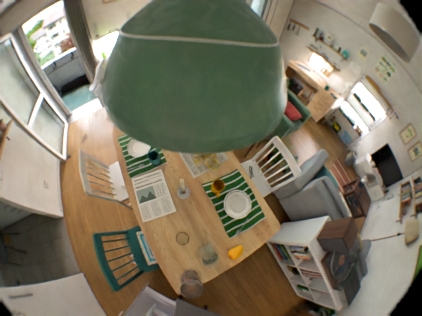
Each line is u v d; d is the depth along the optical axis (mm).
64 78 2305
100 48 1390
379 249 630
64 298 432
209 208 885
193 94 120
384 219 928
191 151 155
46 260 838
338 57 1710
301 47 2397
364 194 1312
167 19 95
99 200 1474
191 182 963
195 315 722
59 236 1105
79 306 508
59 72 2088
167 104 125
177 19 94
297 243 876
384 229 789
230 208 886
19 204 583
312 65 2413
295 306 883
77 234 1197
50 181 1261
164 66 109
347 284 421
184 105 125
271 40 119
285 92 173
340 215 840
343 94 1907
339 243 545
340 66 1779
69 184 1494
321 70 2261
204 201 906
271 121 162
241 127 144
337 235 578
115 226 1355
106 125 2042
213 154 1037
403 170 878
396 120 937
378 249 651
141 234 992
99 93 940
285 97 176
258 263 1271
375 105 1356
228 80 117
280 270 1208
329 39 1605
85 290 769
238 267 1250
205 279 652
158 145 153
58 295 398
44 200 1010
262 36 111
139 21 102
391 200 995
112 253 1187
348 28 1091
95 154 1774
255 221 854
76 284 721
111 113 155
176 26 95
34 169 992
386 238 626
